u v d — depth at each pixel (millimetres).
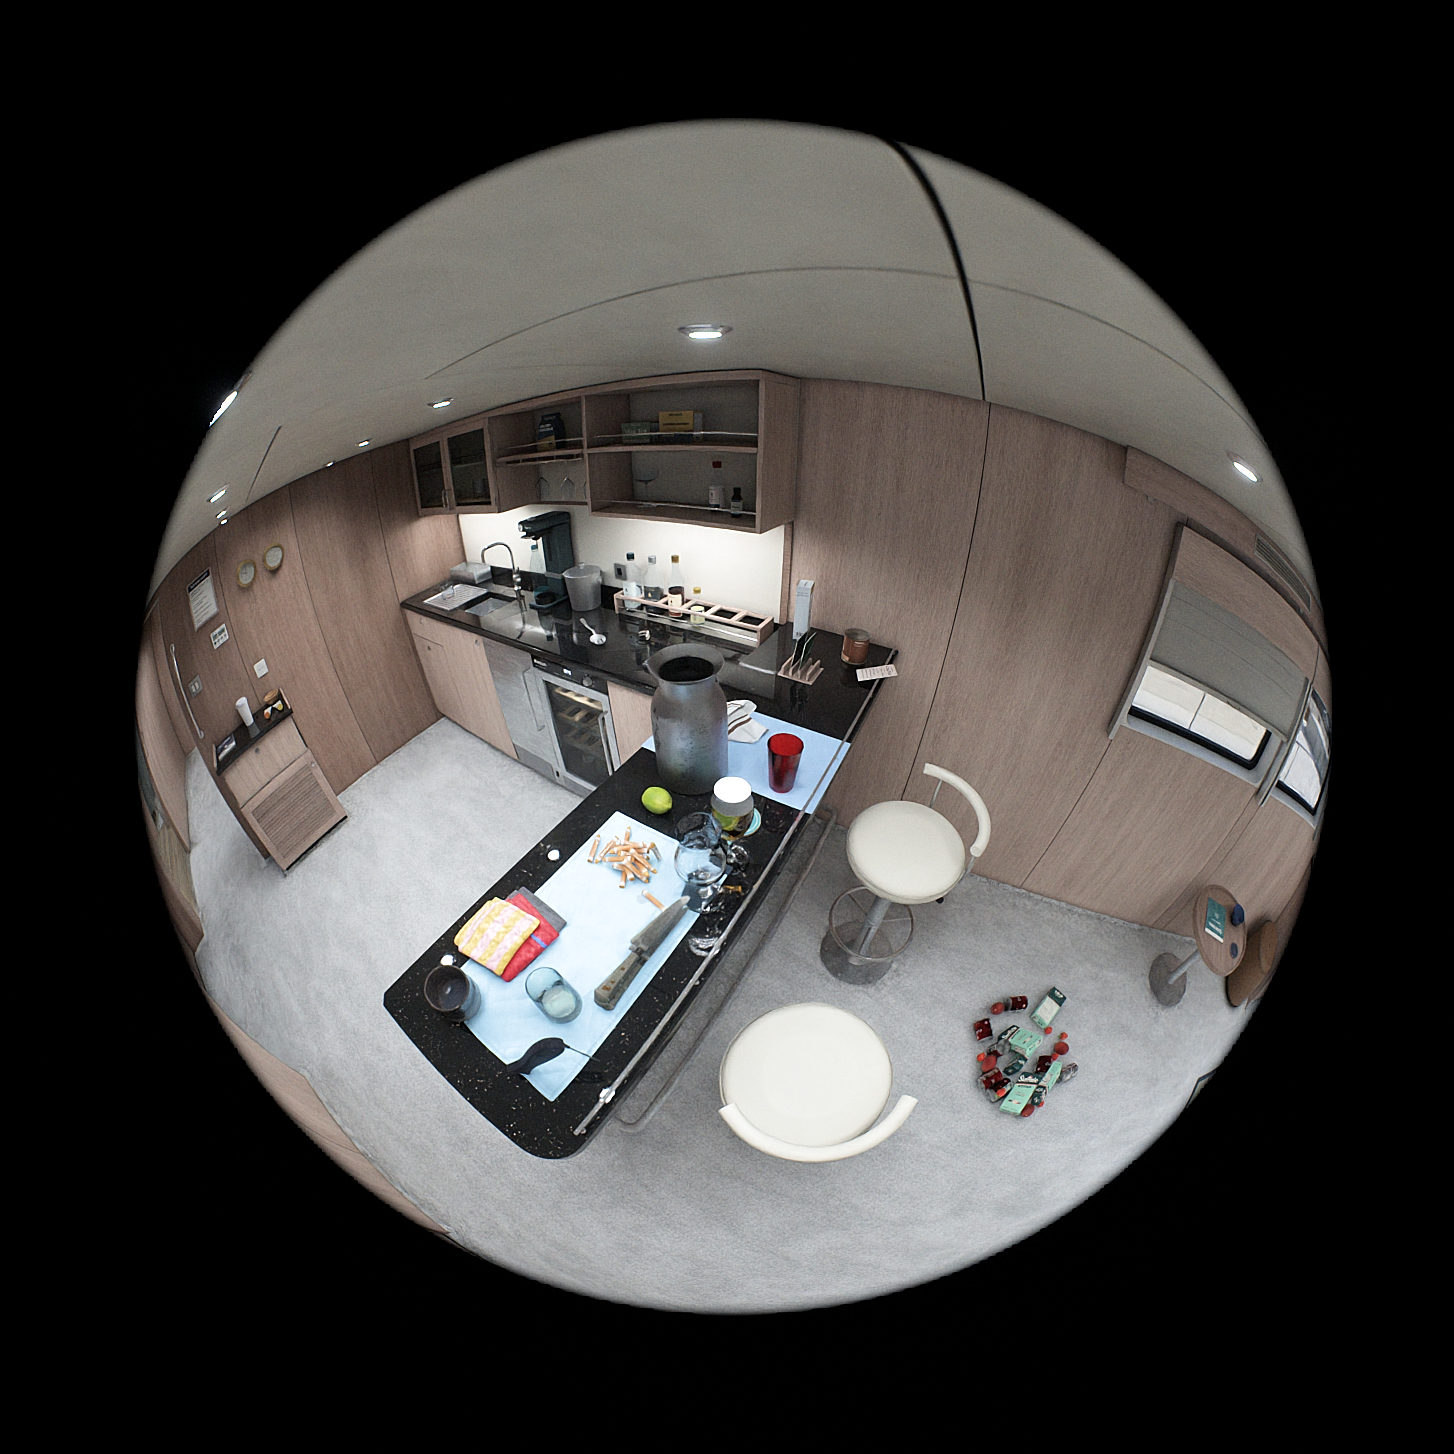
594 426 1478
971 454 1146
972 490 1207
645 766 1120
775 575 1713
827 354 743
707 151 74
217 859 1524
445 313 253
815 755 1159
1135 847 1433
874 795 2041
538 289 269
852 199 122
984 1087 1102
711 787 1042
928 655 1581
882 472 1323
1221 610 852
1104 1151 626
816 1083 722
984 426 1074
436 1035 543
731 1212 837
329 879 1732
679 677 1023
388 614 2298
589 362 798
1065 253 89
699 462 1596
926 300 296
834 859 2085
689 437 1421
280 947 1296
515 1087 502
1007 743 1579
